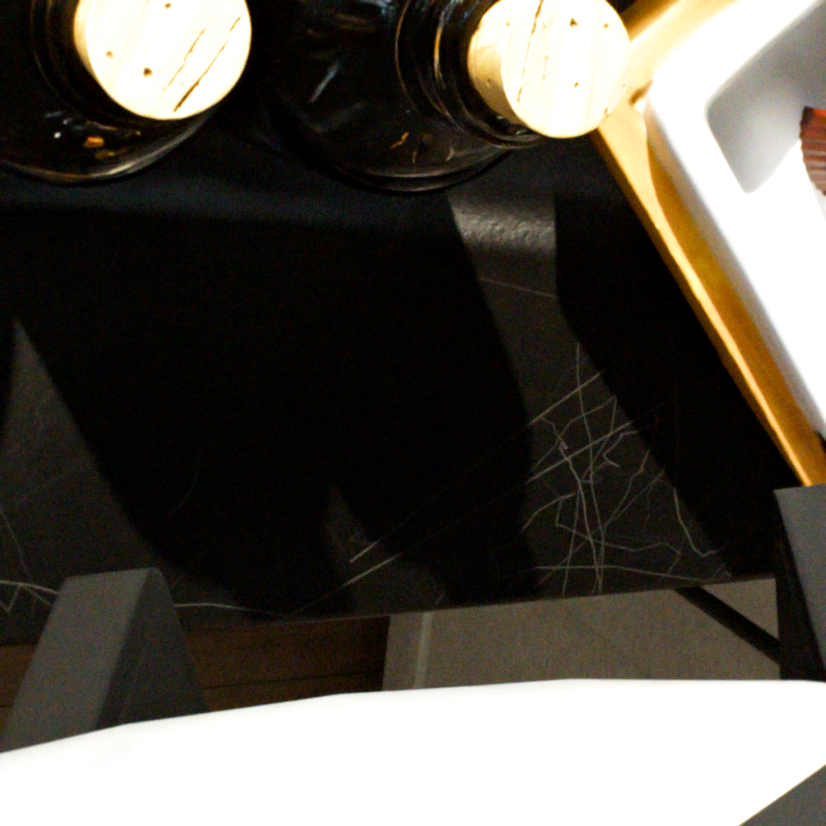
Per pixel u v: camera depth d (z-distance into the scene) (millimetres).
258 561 263
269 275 247
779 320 235
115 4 124
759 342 250
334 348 256
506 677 1096
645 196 230
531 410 278
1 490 238
